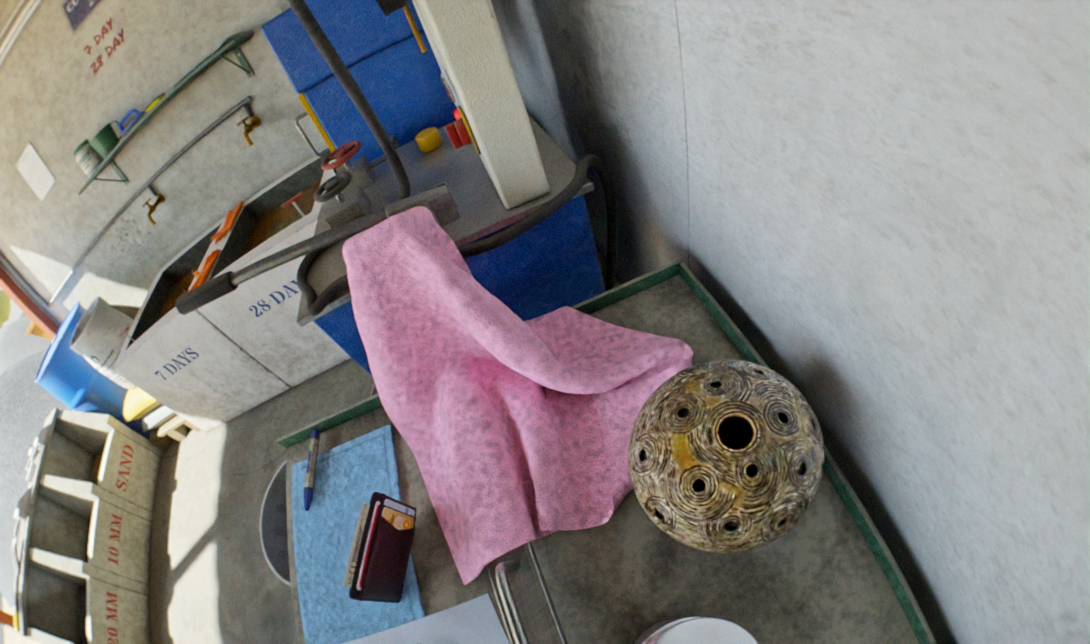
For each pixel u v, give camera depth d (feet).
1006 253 0.362
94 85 2.507
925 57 0.358
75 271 3.982
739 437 1.129
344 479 1.384
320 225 1.961
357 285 1.163
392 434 1.473
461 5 0.929
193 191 4.554
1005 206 0.337
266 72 3.969
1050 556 0.274
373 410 1.573
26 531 1.791
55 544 2.462
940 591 0.620
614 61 1.425
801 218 0.875
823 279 0.886
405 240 1.122
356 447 1.463
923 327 0.603
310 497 1.336
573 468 1.230
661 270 1.559
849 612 0.748
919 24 0.332
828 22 0.498
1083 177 0.180
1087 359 0.231
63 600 2.022
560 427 1.325
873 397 0.828
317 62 1.810
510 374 1.422
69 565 2.166
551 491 1.140
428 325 1.343
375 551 0.994
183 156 4.114
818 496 0.980
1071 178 0.201
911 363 0.664
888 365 0.742
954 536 0.578
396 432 1.481
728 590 0.903
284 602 3.198
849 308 0.825
